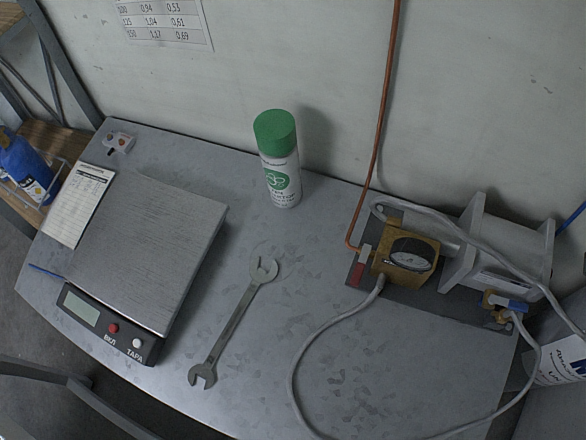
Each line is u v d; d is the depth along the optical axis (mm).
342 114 622
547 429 929
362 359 628
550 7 291
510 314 546
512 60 388
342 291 685
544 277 513
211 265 719
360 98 572
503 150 536
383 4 402
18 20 521
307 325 661
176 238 693
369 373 616
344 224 744
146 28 574
